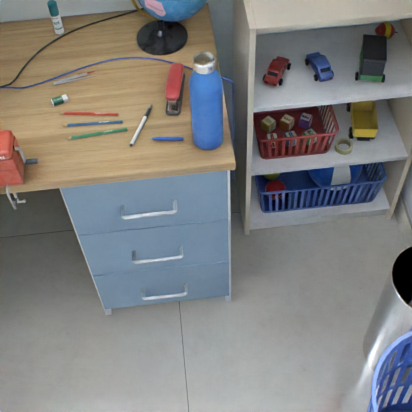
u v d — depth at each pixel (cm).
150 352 199.6
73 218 159.7
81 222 161.4
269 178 225.6
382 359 145.8
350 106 205.9
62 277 216.6
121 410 189.2
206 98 135.4
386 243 219.8
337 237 222.0
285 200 223.0
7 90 163.6
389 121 206.1
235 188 236.2
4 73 167.4
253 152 200.5
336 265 215.4
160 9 156.8
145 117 155.1
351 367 194.3
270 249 220.1
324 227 224.6
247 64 163.1
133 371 196.1
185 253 178.6
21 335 204.6
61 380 195.3
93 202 155.2
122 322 205.9
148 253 176.6
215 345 200.1
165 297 190.1
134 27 176.5
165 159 148.1
